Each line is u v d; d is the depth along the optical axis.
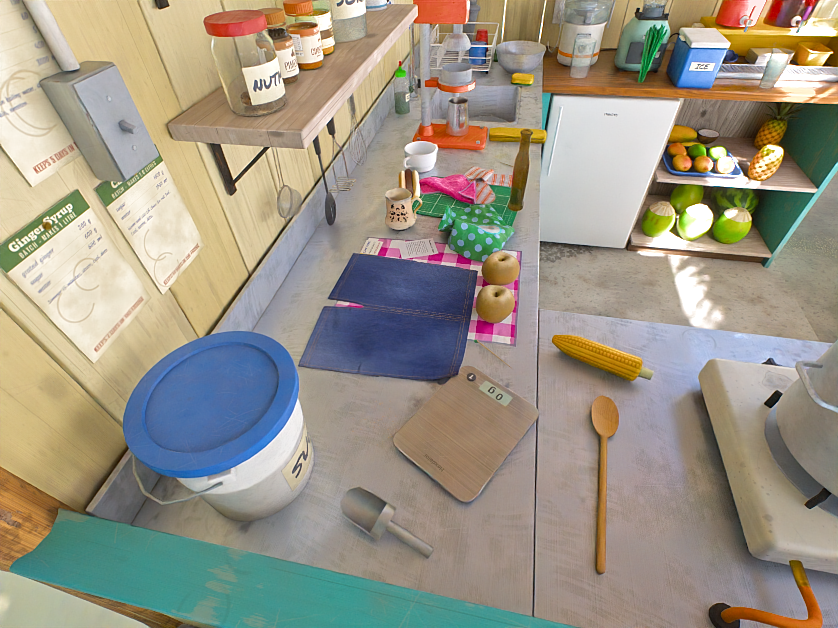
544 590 0.592
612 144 2.086
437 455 0.713
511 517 0.659
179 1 0.667
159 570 0.506
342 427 0.775
